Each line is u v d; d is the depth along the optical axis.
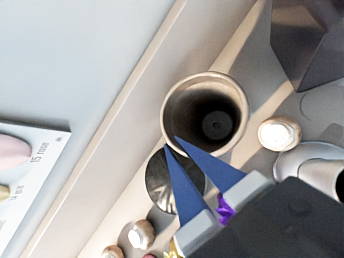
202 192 0.264
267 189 0.082
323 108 0.223
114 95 0.234
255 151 0.256
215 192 0.275
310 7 0.129
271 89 0.258
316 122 0.225
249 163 0.257
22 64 0.148
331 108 0.219
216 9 0.238
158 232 0.316
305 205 0.061
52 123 0.198
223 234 0.072
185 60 0.257
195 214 0.096
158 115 0.294
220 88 0.227
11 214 0.224
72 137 0.228
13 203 0.216
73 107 0.204
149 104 0.261
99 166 0.267
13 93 0.156
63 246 0.340
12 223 0.235
